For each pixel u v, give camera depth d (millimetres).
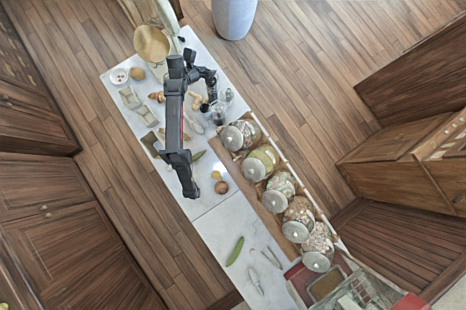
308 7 2059
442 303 725
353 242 1354
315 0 2074
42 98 1602
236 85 1913
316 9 2061
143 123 856
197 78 644
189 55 576
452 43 1096
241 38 1975
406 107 1589
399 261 1001
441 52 1168
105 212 1720
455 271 778
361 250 1241
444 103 1317
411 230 1126
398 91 1571
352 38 2041
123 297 1260
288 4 2051
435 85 1304
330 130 1907
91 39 1903
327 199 1828
